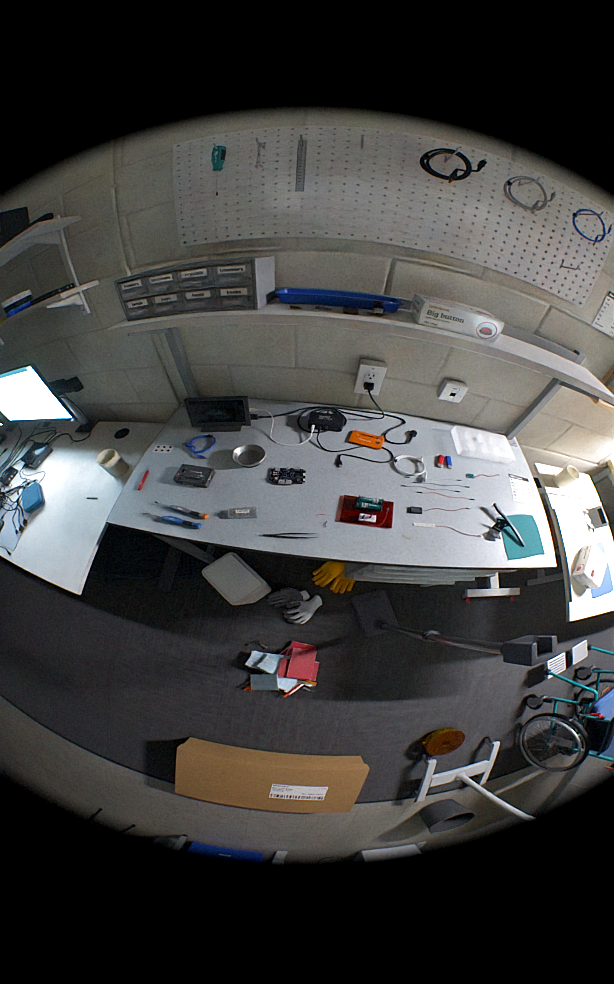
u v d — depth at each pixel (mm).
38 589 1101
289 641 1107
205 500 620
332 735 771
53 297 311
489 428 819
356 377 709
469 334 378
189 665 988
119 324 404
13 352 578
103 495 744
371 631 1110
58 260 276
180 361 666
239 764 535
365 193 191
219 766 511
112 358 689
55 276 328
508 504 638
